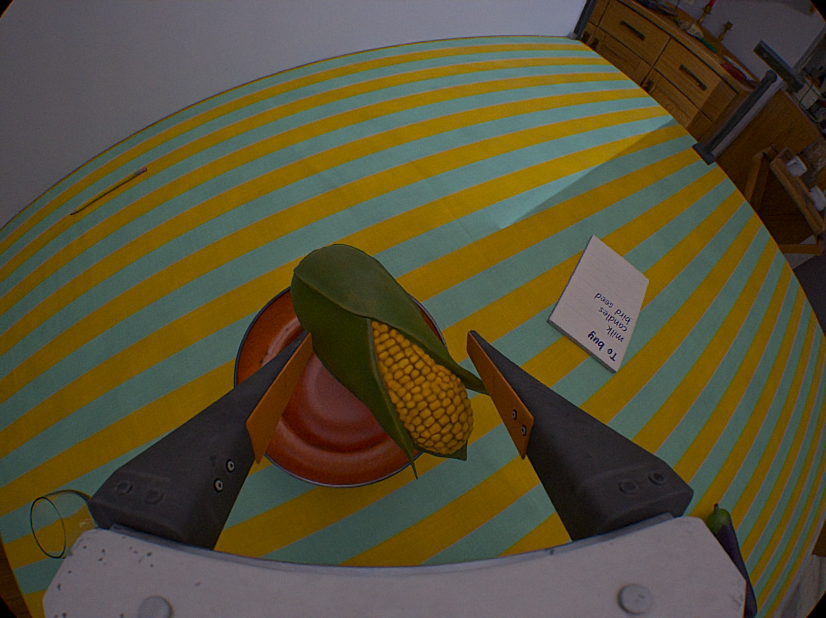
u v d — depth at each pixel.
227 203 0.361
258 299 0.319
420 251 0.358
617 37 0.955
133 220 0.340
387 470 0.216
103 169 0.371
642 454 0.068
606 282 0.361
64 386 0.251
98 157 0.381
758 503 0.267
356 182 0.388
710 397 0.325
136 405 0.261
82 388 0.255
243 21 0.363
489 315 0.337
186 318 0.302
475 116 0.466
